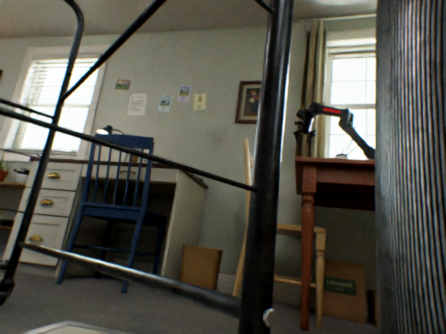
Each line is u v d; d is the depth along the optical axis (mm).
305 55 2568
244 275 302
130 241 2540
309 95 2359
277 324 1398
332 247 2174
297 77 2602
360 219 2183
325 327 1494
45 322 996
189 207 2162
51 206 2113
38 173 1258
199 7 2727
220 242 2364
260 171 322
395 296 385
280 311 1769
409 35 442
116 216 1860
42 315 1075
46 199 2115
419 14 438
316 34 2633
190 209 2183
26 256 2041
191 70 2877
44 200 2108
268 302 290
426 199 373
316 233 1581
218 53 2858
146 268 2430
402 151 413
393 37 470
